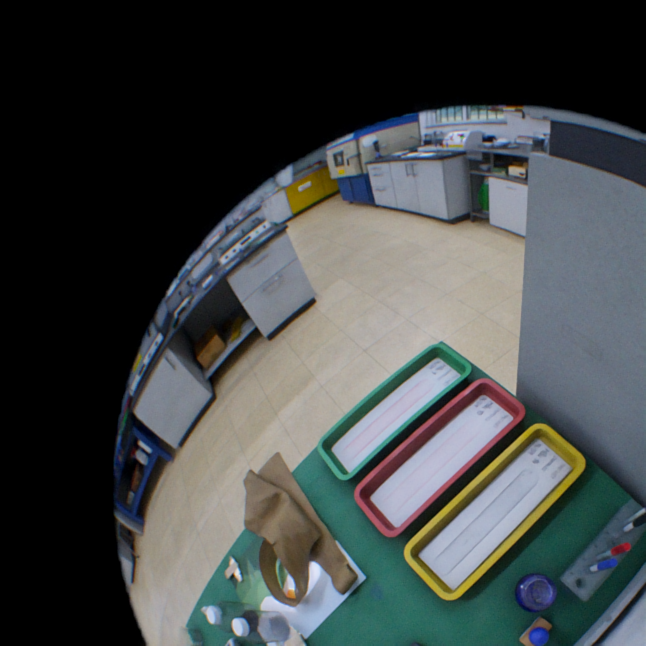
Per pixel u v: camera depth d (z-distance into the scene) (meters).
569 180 0.208
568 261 0.319
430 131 1.448
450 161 1.390
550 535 0.548
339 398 1.541
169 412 1.194
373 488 0.568
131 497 1.080
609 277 0.298
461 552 0.533
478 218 2.115
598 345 0.405
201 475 1.432
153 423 1.071
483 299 1.735
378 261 1.928
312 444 1.466
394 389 0.630
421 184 1.693
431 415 0.616
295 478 0.582
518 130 1.194
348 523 0.556
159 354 0.819
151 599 1.130
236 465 1.444
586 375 0.475
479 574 0.501
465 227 2.056
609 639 0.469
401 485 0.571
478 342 1.626
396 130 1.246
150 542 1.278
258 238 1.021
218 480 1.419
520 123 1.075
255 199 1.704
